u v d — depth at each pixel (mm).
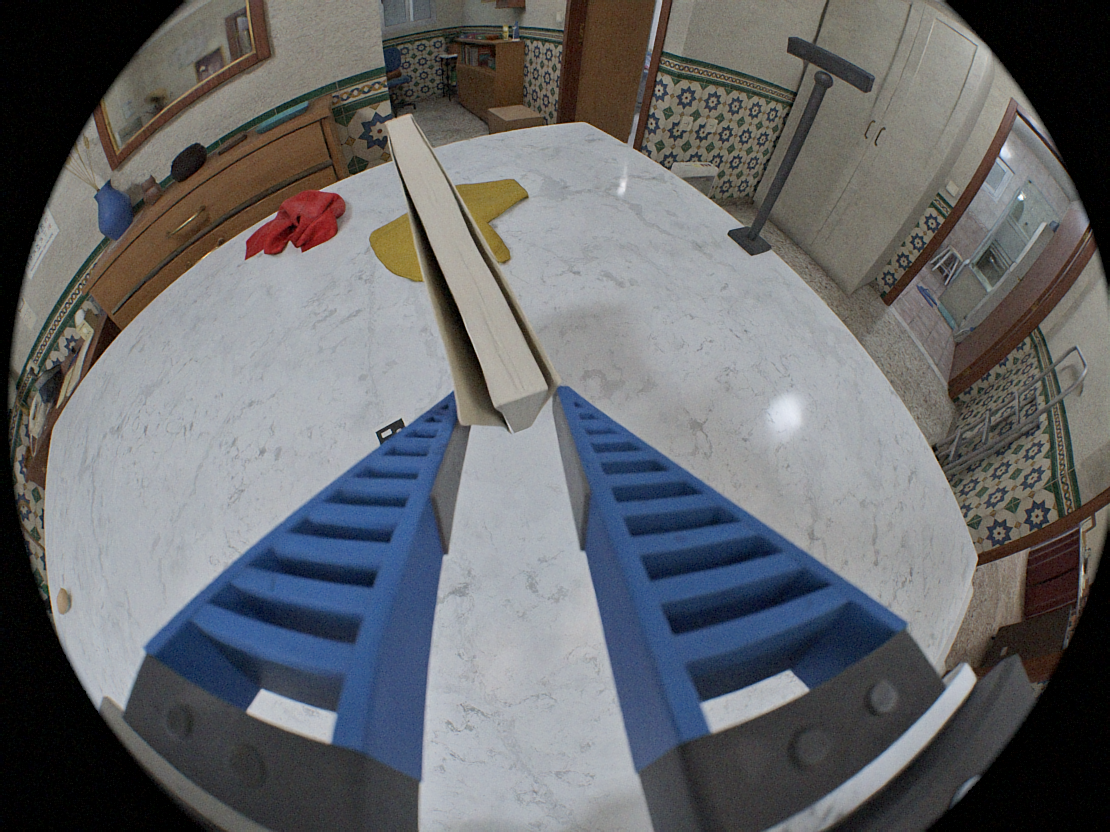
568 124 717
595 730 212
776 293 463
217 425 298
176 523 233
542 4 1350
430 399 339
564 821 160
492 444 323
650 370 375
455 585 263
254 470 283
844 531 302
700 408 358
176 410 297
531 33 1648
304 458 297
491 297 82
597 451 75
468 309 81
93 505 186
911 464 347
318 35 402
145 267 411
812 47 201
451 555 274
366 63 572
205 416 301
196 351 343
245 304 387
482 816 157
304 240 432
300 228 430
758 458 336
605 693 229
